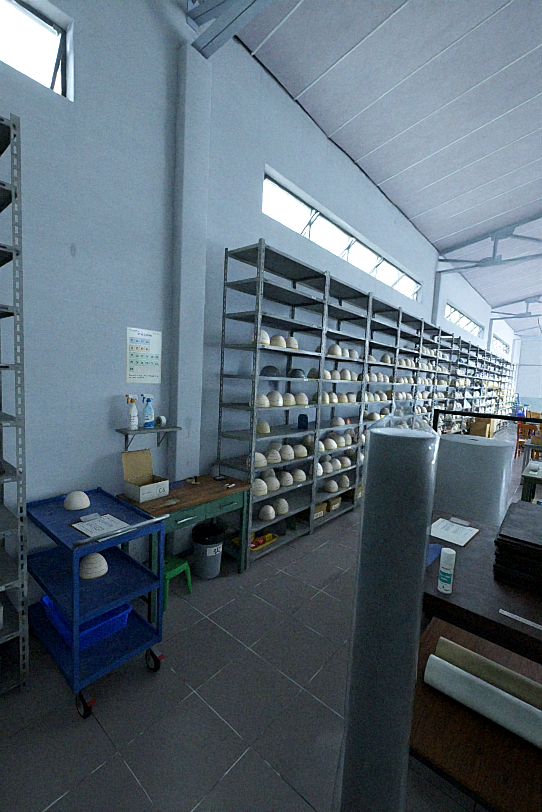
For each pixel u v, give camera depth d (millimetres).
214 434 3435
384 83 3743
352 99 3882
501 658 1960
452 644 1864
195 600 2693
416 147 4711
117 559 2259
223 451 3549
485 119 4383
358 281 5296
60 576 2045
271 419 4072
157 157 2710
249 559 3169
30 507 2171
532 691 1615
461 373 8590
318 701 1906
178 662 2112
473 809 1457
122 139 2500
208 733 1706
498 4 3126
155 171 2709
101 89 2365
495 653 1995
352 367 5427
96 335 2501
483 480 3051
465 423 9968
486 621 1253
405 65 3577
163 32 2647
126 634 2076
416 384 6090
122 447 2733
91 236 2410
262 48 3258
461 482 3127
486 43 3453
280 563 3289
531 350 20847
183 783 1494
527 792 1316
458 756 1430
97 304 2485
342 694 1956
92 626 2126
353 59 3456
